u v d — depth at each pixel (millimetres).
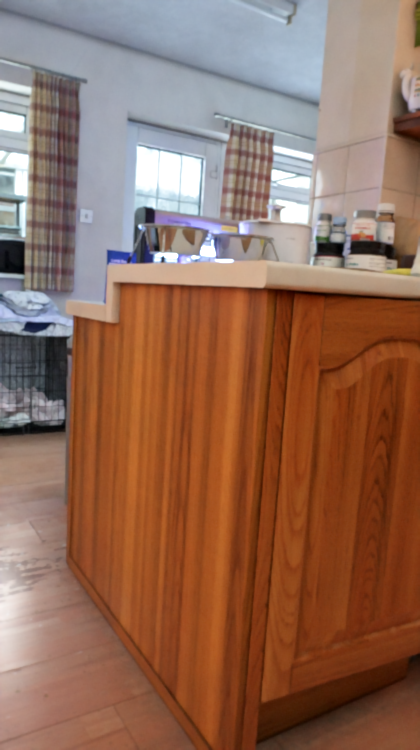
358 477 1019
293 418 931
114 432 1414
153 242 1260
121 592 1395
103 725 1122
